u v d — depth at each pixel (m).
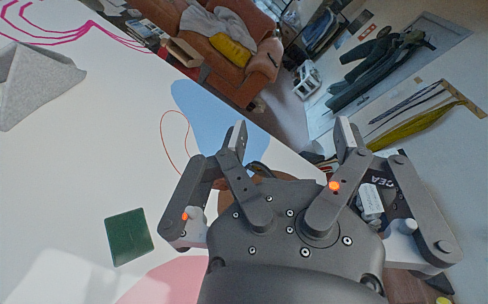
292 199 0.106
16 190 0.355
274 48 2.316
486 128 1.438
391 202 0.115
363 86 2.643
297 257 0.085
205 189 0.142
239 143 0.151
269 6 3.783
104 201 0.428
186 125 0.683
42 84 0.426
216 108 0.832
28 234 0.337
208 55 2.034
